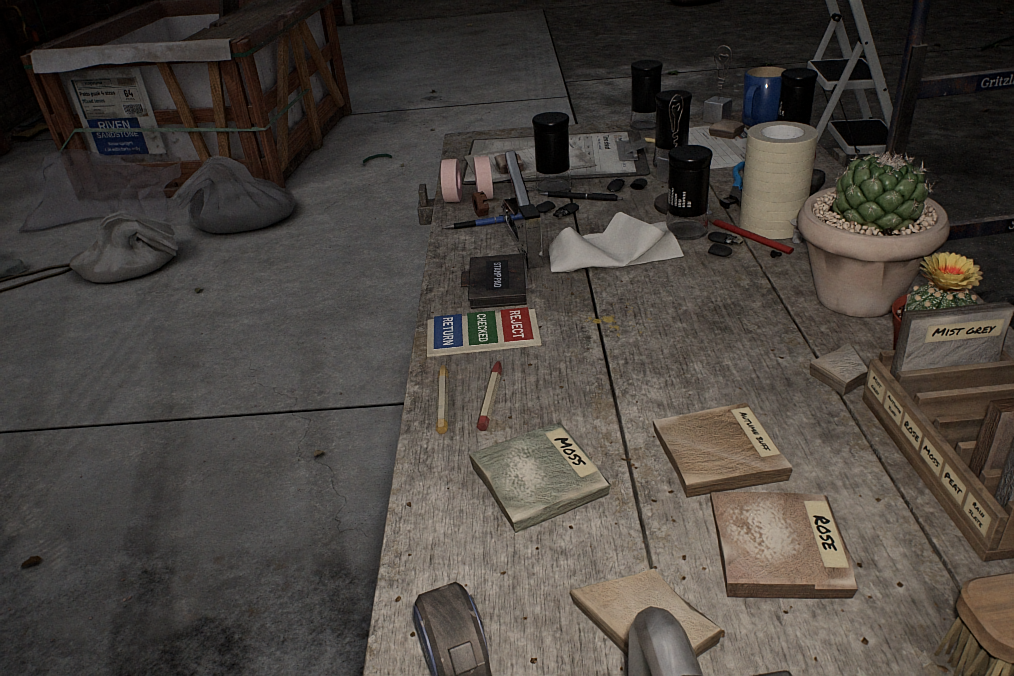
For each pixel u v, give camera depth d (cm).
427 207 138.9
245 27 349.0
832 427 76.2
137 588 167.1
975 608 49.4
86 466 202.5
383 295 266.2
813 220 87.9
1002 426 60.2
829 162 131.7
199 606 161.8
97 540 179.9
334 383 225.0
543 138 124.6
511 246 114.6
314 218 326.0
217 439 207.6
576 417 80.5
